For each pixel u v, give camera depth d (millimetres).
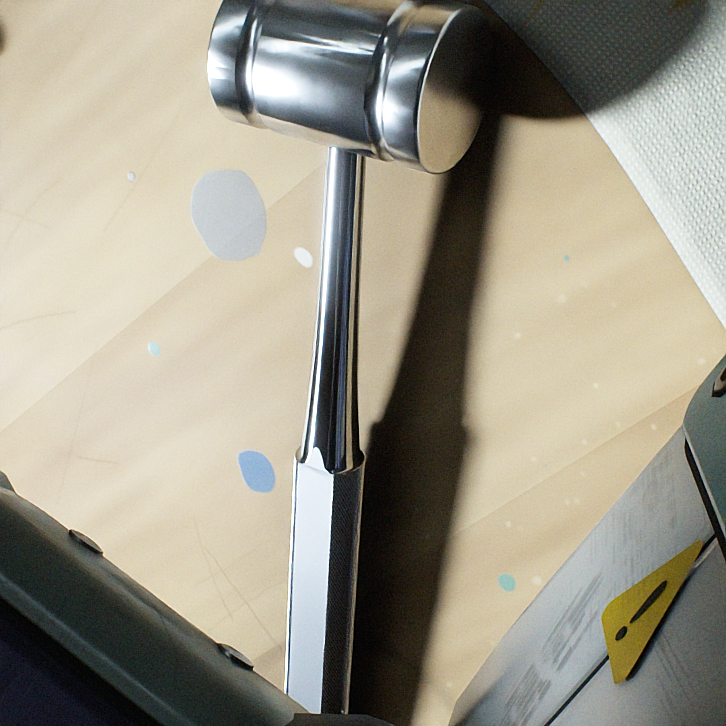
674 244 422
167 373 516
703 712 107
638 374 441
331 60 407
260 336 494
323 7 411
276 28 413
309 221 473
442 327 464
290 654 506
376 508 495
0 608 85
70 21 489
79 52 491
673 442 140
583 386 449
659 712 112
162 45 476
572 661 130
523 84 428
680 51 404
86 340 527
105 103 493
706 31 400
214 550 531
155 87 482
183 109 480
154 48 478
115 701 82
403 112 401
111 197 503
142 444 530
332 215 441
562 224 437
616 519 141
